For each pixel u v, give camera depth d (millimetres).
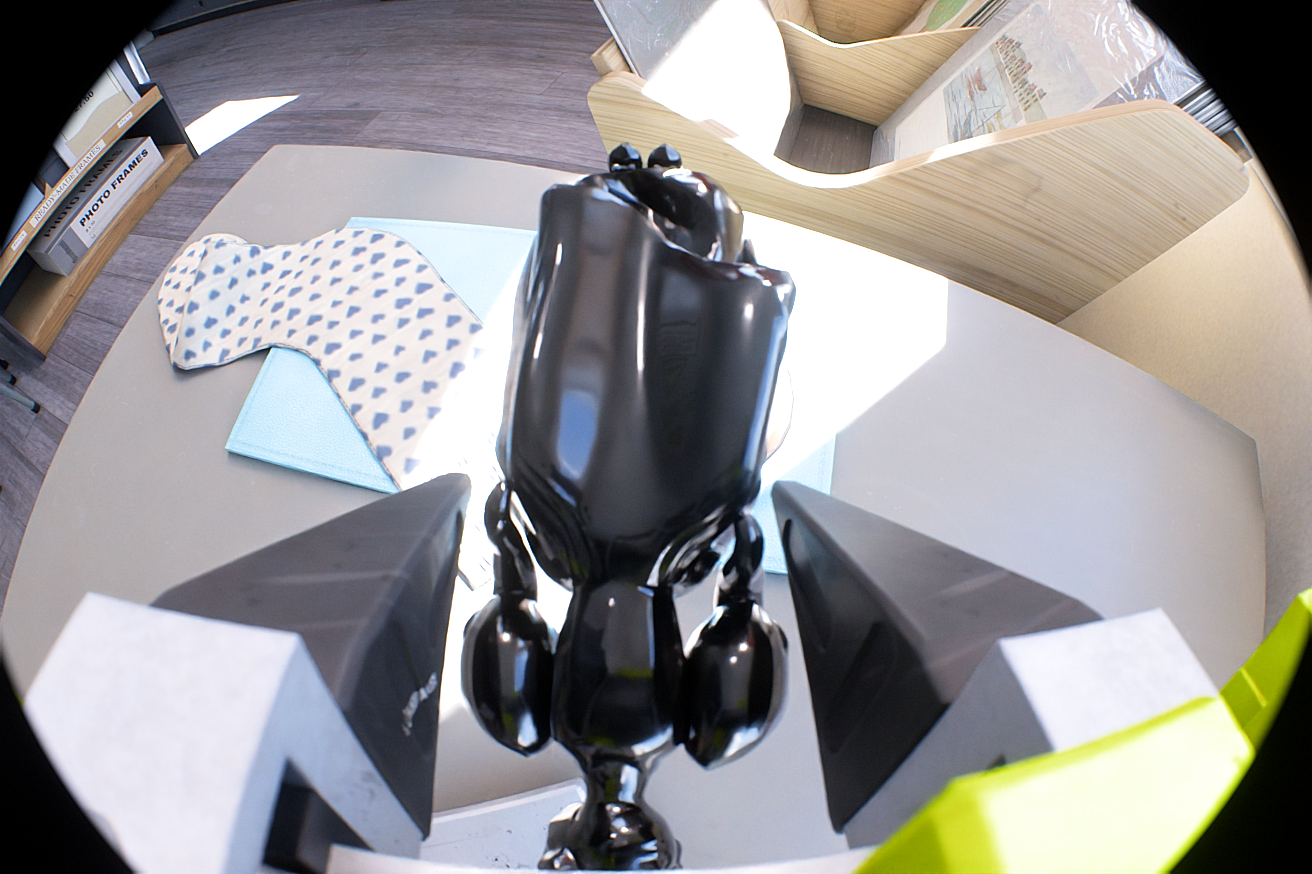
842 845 173
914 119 599
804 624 83
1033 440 241
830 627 75
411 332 238
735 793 181
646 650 81
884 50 597
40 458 960
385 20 1761
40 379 1049
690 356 85
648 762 78
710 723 78
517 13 1740
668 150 97
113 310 1142
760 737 78
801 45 636
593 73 1532
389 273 250
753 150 372
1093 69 285
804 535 85
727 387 80
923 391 247
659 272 94
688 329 86
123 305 1148
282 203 280
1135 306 515
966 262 386
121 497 207
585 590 86
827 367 243
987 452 237
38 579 184
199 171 1365
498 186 284
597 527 84
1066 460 239
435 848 152
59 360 1075
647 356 90
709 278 87
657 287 93
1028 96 371
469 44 1624
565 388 85
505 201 279
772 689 79
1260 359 298
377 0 1883
